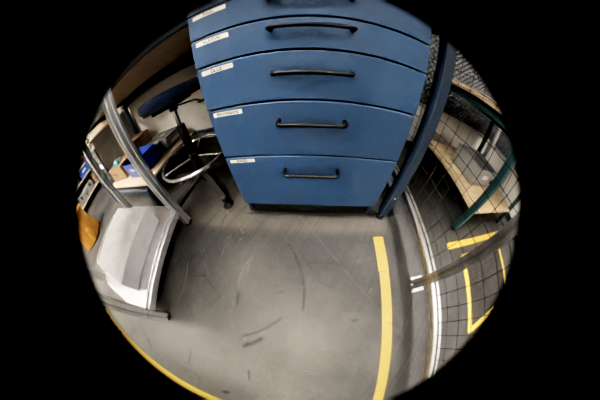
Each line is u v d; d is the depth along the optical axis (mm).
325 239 655
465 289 386
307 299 503
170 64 538
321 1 105
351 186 522
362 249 615
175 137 934
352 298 492
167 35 122
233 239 664
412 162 417
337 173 452
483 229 565
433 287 352
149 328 321
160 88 711
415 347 300
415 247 591
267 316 462
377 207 746
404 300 452
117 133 228
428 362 178
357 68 229
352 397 201
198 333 382
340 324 433
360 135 365
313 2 109
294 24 142
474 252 209
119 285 307
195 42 159
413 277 501
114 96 300
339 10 120
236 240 661
